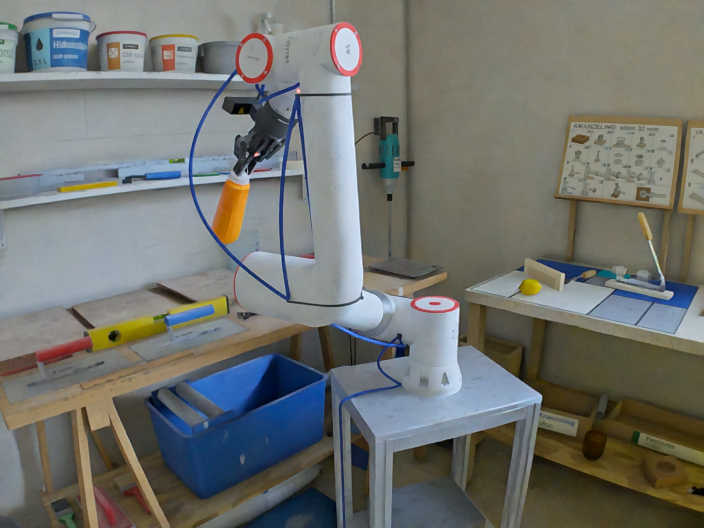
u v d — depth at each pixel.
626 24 1.593
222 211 1.024
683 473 1.311
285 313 0.843
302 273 0.823
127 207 1.487
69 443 1.431
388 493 1.054
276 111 0.878
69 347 0.946
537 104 1.924
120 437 0.990
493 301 1.532
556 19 1.781
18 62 1.159
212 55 1.448
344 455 1.361
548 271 1.605
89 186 1.241
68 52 1.098
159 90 1.494
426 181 2.394
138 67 1.272
